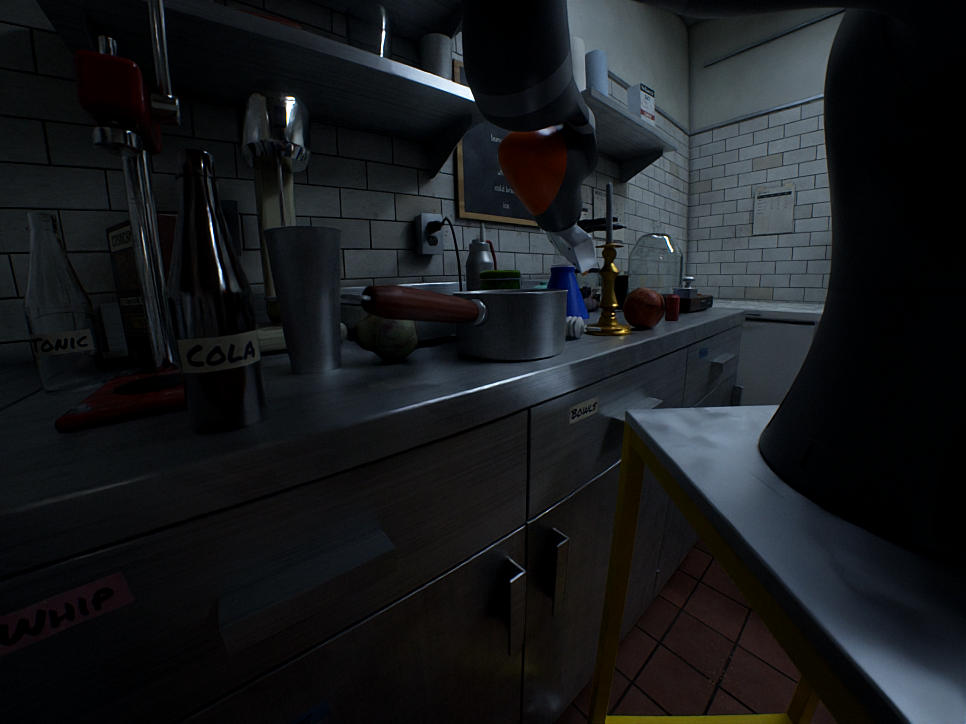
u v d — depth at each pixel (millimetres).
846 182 236
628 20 1502
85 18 379
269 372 405
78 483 162
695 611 901
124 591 175
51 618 155
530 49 330
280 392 324
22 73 461
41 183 498
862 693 114
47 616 154
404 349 424
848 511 198
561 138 509
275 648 235
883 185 210
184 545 193
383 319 416
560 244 718
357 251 873
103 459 189
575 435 445
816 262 1655
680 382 670
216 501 199
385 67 595
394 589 298
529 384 366
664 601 946
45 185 501
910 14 156
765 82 1688
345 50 547
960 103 172
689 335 656
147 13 399
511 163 523
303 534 241
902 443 181
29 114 475
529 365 400
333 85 626
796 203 1686
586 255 675
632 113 1134
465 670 379
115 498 166
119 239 412
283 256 355
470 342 438
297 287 364
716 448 310
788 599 156
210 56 502
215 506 199
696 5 216
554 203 574
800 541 187
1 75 447
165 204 613
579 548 503
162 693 191
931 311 175
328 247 376
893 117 203
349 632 274
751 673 719
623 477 427
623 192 1618
